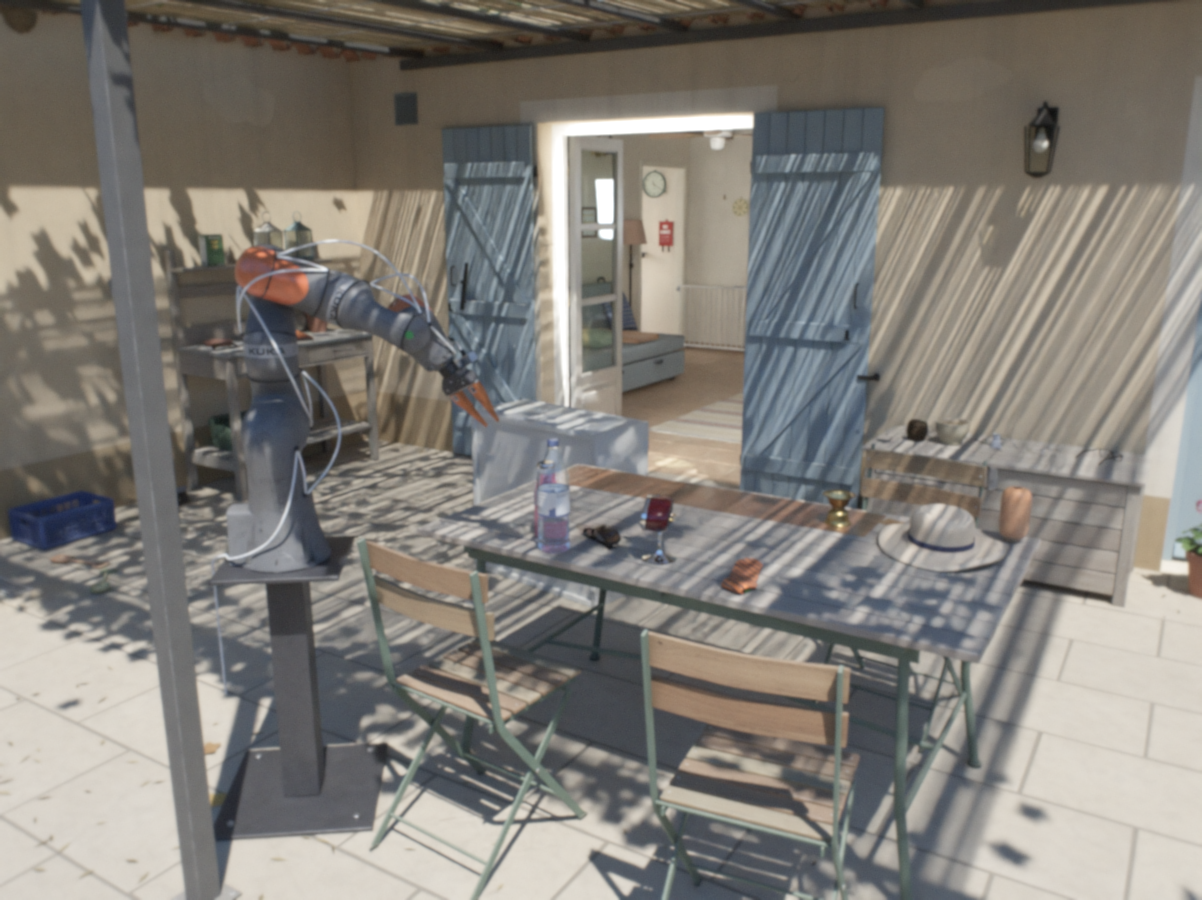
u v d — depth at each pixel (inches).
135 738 123.50
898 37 185.08
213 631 154.64
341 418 262.52
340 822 105.96
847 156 191.61
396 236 261.40
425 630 155.08
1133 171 169.32
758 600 93.16
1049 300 180.58
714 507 121.65
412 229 257.97
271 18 192.94
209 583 98.87
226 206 231.56
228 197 231.72
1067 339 180.31
